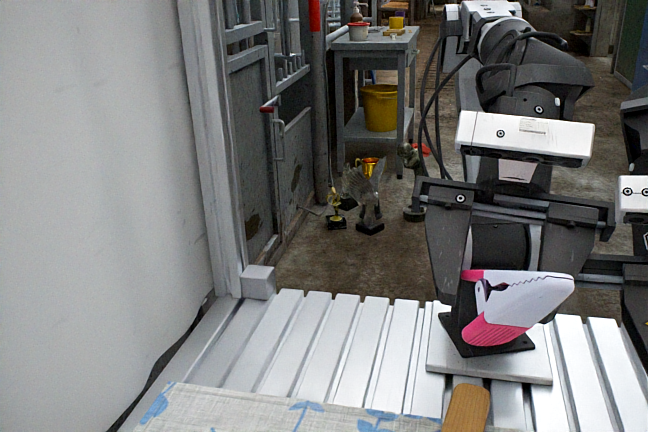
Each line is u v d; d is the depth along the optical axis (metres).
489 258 0.620
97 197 0.540
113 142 0.574
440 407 0.600
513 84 0.413
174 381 0.653
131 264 0.619
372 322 0.746
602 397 0.606
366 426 0.578
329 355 0.686
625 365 0.651
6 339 0.449
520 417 0.583
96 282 0.549
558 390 0.618
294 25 6.141
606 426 0.568
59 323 0.509
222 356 0.691
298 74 2.656
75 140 0.505
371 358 0.678
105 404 0.580
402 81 3.119
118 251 0.583
